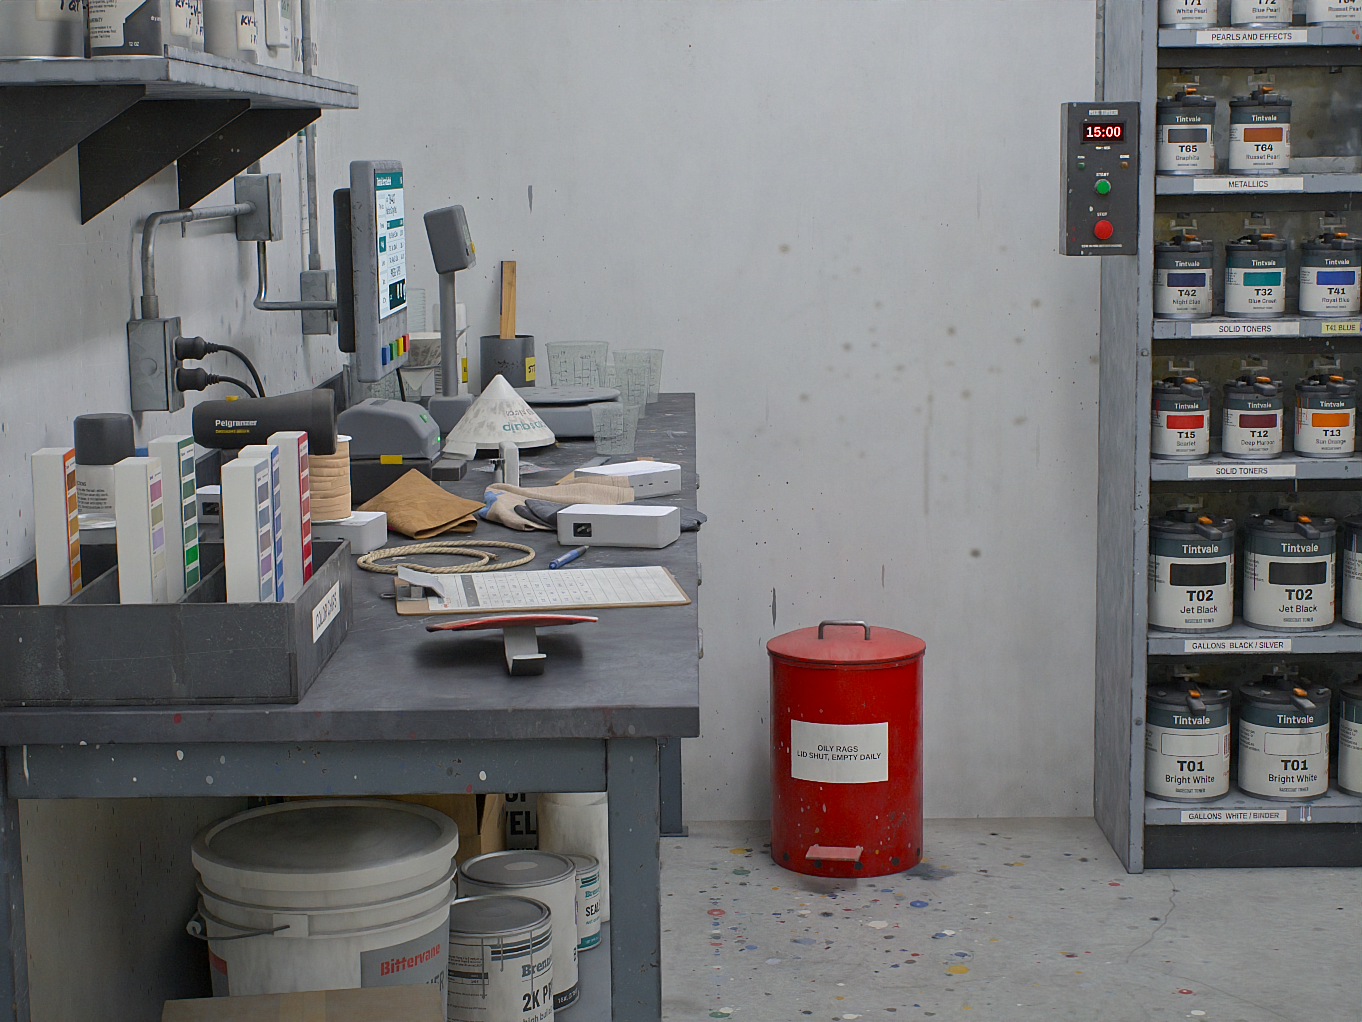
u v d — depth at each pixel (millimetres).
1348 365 4760
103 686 2056
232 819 2892
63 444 2617
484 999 3024
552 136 4708
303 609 2091
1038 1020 3763
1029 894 4404
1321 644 4451
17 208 2450
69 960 2616
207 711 2039
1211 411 4775
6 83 2099
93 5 2123
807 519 4823
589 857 3560
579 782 2093
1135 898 4372
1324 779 4556
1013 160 4712
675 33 4677
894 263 4744
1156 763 4550
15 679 2056
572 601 2497
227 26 2565
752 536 4829
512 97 4697
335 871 2675
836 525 4825
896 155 4712
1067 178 4323
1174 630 4489
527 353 4621
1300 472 4402
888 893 4421
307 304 3627
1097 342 4767
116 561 2379
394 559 2799
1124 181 4322
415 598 2525
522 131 4707
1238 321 4360
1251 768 4559
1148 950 4086
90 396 2736
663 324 4764
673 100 4697
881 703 4474
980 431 4795
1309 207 4377
